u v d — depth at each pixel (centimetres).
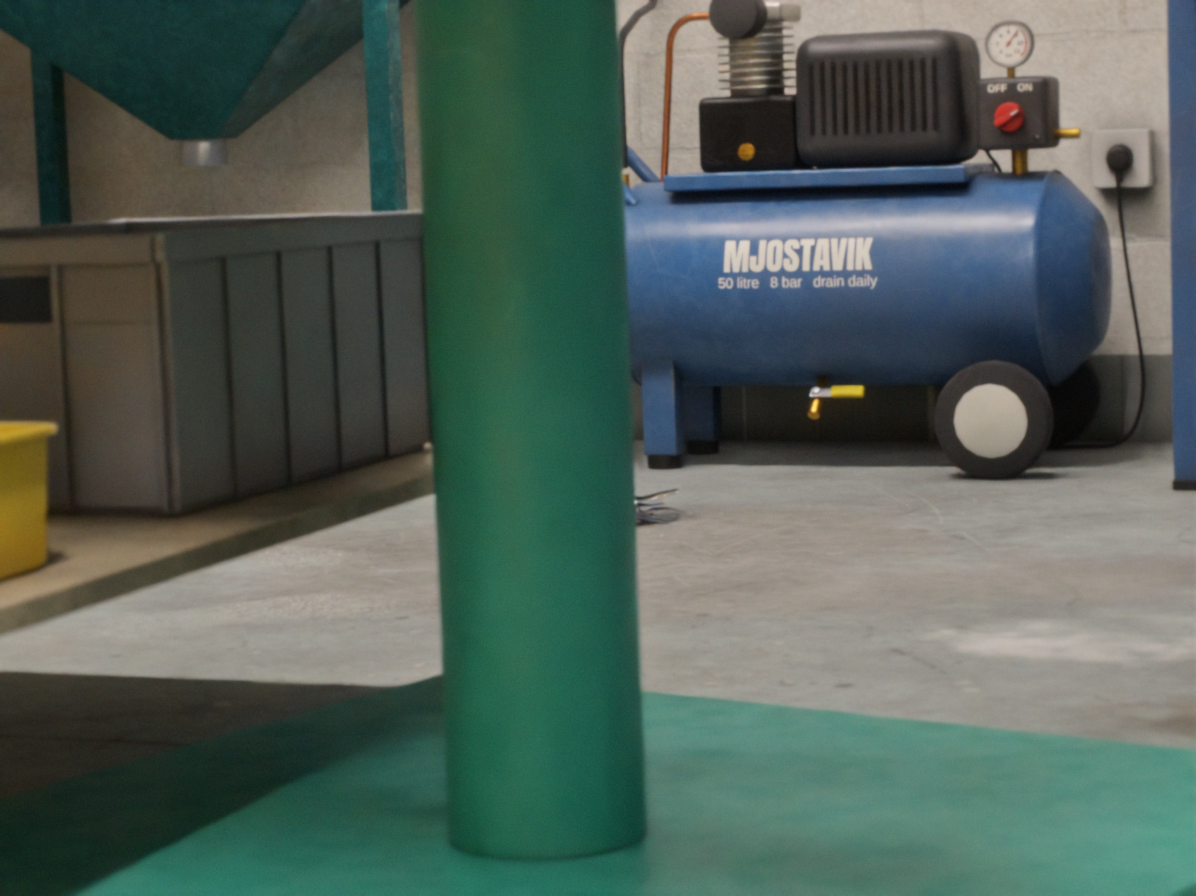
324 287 213.5
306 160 450.9
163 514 194.6
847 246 379.3
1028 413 367.0
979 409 368.9
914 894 165.8
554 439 174.2
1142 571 290.3
